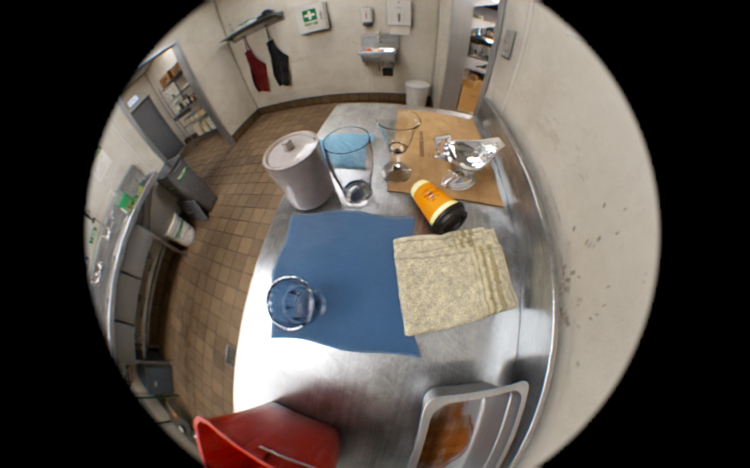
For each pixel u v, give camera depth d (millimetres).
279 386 249
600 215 125
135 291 607
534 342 206
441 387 225
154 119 1580
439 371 254
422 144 485
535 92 232
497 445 107
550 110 204
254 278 350
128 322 429
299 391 246
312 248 368
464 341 273
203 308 1148
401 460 162
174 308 1129
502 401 167
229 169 1917
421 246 345
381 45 1437
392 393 243
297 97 2286
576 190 179
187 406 609
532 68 203
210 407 695
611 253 100
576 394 69
